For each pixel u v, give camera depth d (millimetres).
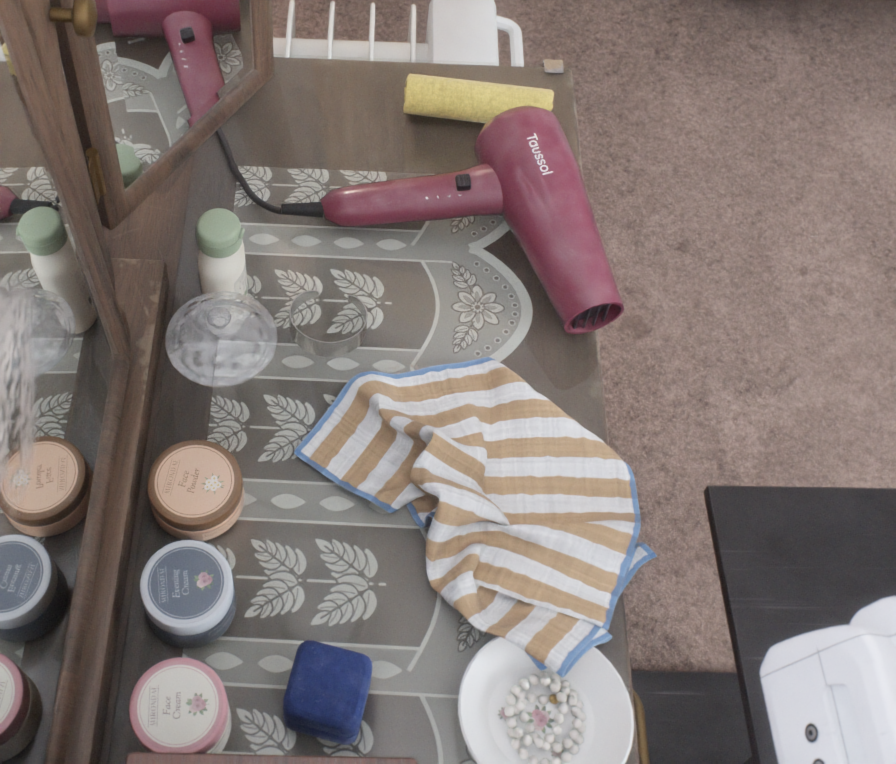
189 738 748
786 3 2262
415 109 1082
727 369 1809
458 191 998
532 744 784
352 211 1009
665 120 2094
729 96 2127
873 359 1819
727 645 1572
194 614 792
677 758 1480
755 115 2101
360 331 949
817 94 2129
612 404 1775
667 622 1589
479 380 942
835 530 946
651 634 1580
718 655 1564
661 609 1599
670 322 1857
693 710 1513
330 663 777
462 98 1072
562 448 902
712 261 1923
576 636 802
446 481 849
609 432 1749
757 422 1758
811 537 943
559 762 771
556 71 1134
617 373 1805
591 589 838
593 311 966
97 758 777
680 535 1658
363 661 778
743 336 1842
